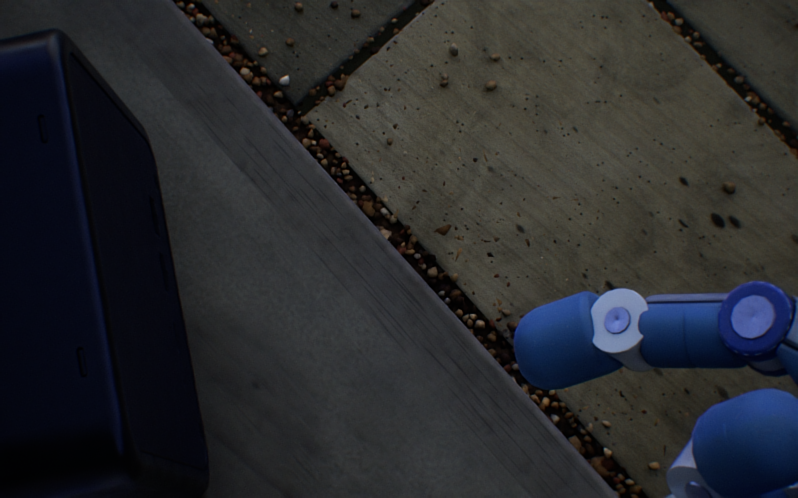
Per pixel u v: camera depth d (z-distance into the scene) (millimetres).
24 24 580
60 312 433
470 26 1485
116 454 429
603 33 1477
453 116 1473
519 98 1472
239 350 557
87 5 580
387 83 1482
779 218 1440
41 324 432
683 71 1466
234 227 564
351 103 1481
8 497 434
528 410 548
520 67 1476
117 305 451
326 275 559
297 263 561
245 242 563
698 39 1473
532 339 422
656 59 1470
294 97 1485
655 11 1478
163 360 502
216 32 1506
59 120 441
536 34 1480
